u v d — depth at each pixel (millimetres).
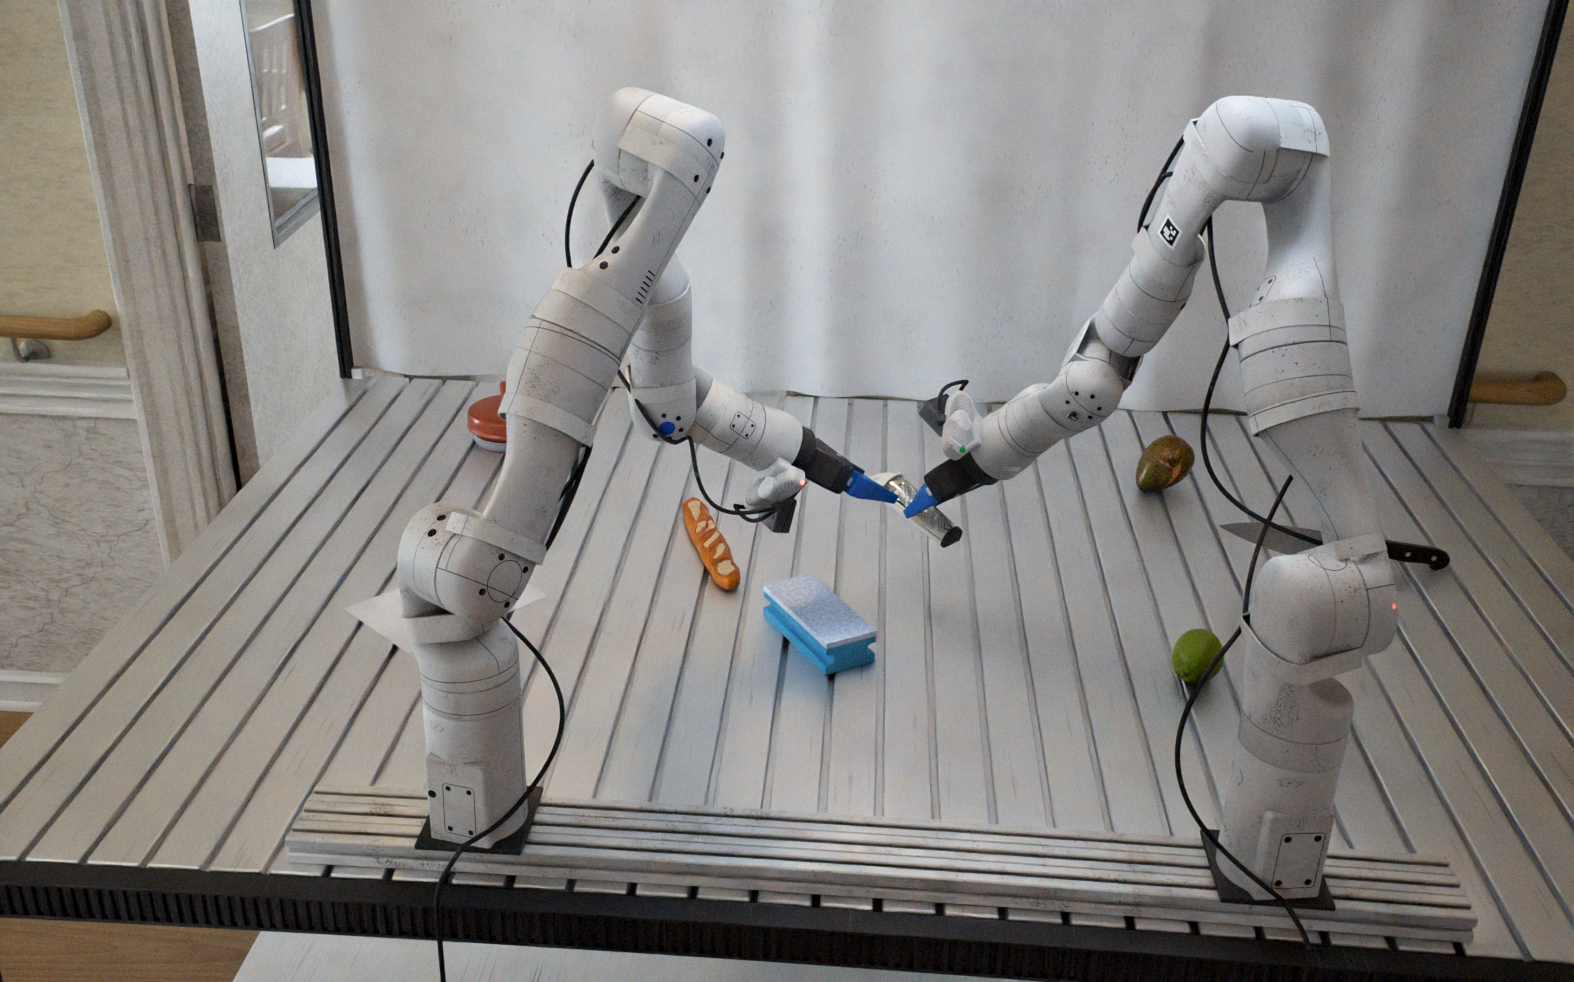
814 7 2350
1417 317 2508
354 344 2673
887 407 2584
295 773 1622
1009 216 2475
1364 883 1448
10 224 2868
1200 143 1390
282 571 2021
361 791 1546
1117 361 1613
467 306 2625
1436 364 2544
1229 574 2063
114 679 1791
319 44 2450
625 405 2567
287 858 1498
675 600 1969
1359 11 2310
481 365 2675
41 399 3014
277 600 1956
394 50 2434
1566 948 1422
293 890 1461
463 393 2601
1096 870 1455
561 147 2474
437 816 1458
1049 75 2378
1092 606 1975
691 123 1362
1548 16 2262
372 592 1975
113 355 2969
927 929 1425
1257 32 2327
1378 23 2316
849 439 2484
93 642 3262
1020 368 2592
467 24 2418
